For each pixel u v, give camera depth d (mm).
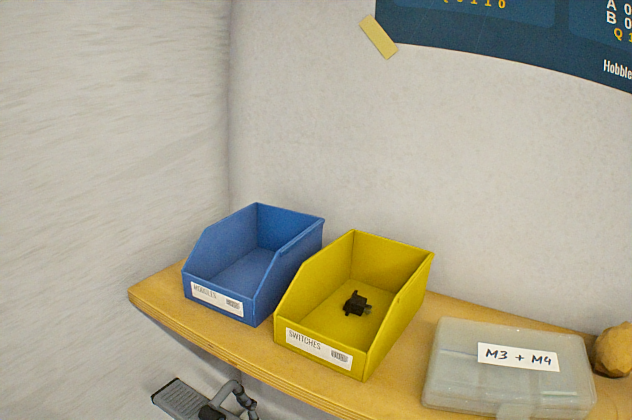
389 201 468
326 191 511
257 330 391
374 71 428
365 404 302
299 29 458
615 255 332
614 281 339
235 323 399
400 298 337
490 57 354
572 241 360
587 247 351
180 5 423
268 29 480
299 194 534
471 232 424
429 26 377
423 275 403
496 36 342
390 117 436
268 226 533
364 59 429
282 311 369
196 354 614
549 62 321
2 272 300
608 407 254
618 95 288
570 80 314
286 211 511
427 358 356
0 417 290
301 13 449
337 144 482
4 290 304
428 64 393
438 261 457
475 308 434
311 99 481
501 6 327
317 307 428
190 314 406
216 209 586
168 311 406
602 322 356
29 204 321
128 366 482
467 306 438
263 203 572
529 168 368
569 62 308
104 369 443
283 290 433
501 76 355
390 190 463
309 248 473
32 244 332
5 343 306
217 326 391
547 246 378
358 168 477
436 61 387
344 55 440
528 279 400
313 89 475
